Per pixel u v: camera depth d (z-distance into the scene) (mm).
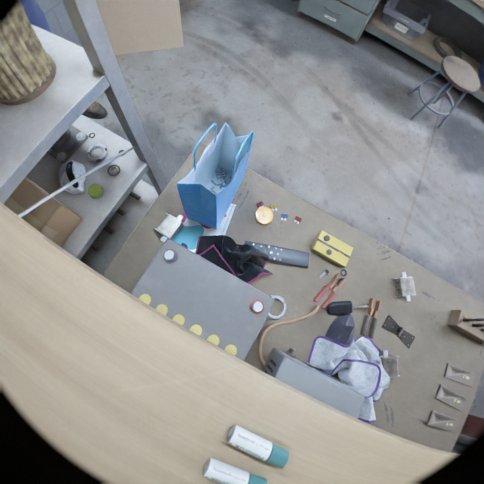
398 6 2344
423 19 2173
